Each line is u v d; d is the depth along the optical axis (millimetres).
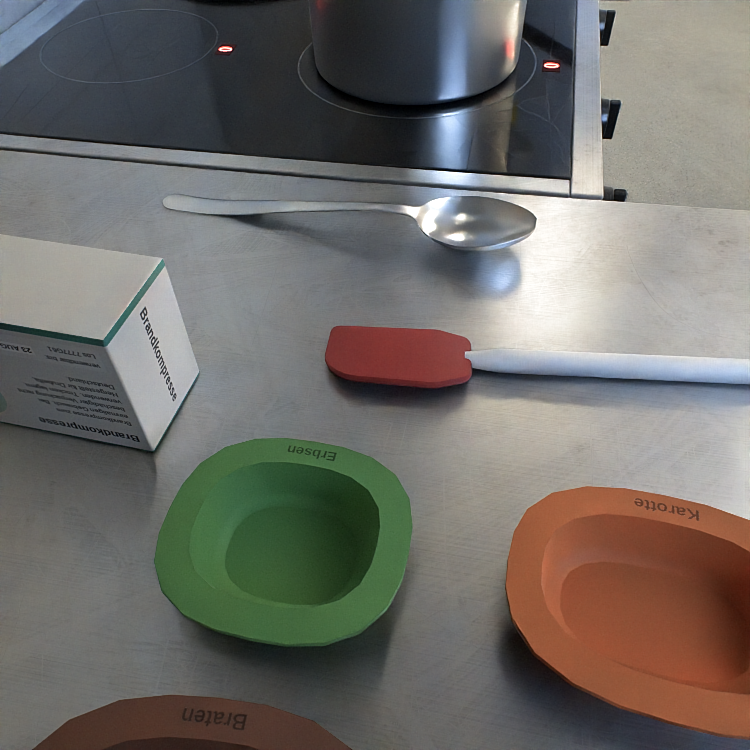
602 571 312
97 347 311
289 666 292
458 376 381
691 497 339
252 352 418
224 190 539
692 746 267
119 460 367
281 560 321
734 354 401
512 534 329
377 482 322
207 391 398
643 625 295
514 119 595
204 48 717
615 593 305
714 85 2497
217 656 296
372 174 548
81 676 293
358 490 325
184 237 499
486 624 300
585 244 476
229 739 251
